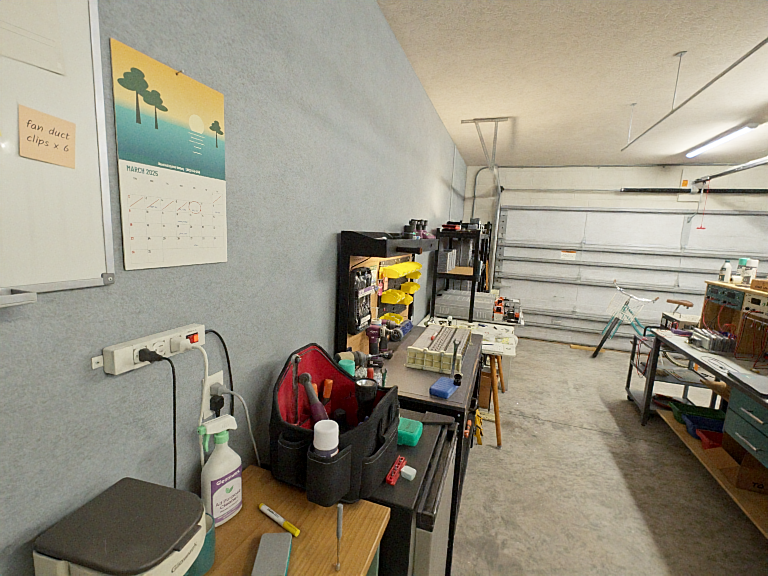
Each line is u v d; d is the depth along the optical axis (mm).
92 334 681
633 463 2652
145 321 780
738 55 2116
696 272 4976
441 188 3919
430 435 1360
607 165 5198
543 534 1973
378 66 1891
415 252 1632
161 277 807
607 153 4584
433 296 3620
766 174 4655
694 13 1755
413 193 2817
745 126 3267
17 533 600
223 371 1021
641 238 5144
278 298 1240
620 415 3382
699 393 3982
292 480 979
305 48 1249
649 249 5136
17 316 572
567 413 3370
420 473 1141
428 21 1929
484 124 3649
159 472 851
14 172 544
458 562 1778
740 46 2021
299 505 985
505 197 5735
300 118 1261
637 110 3062
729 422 2037
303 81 1257
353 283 1655
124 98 689
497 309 3542
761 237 4708
